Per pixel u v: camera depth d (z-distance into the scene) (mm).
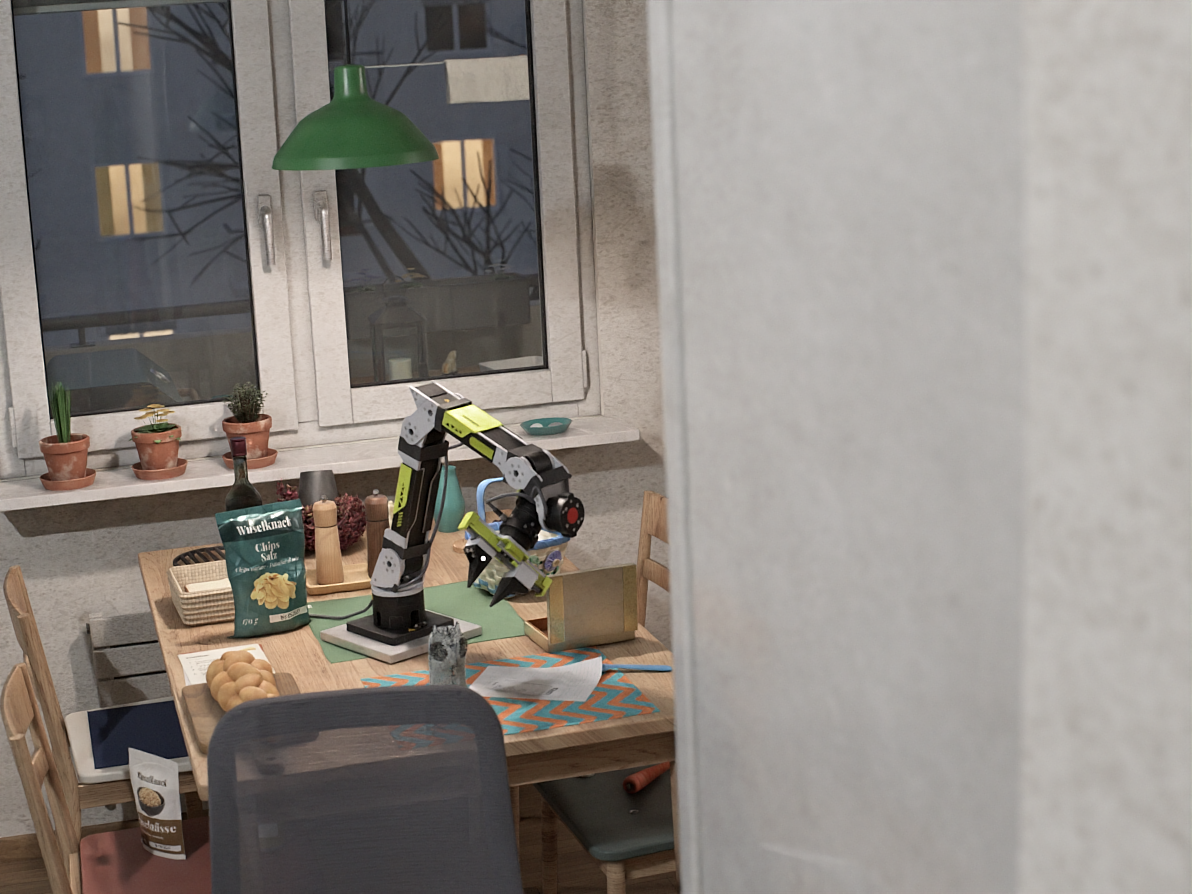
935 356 1127
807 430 1331
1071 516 974
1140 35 862
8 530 4139
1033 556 1017
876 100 1164
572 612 3305
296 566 3496
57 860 2921
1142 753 929
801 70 1270
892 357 1185
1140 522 910
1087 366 943
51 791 3258
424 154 3301
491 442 3149
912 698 1209
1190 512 868
